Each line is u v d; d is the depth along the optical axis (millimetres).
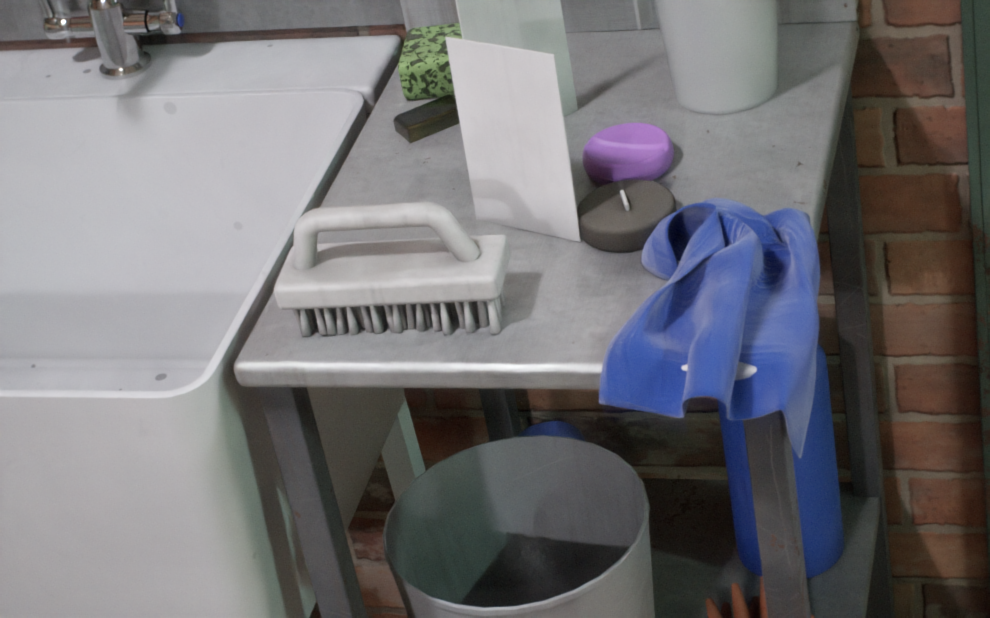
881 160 2105
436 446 2455
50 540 1820
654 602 2201
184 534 1778
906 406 2270
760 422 1633
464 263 1672
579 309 1686
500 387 1654
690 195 1799
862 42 2036
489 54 1715
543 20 1887
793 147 1835
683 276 1634
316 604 2650
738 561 2231
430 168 1909
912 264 2166
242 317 1758
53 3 2217
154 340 2277
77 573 1840
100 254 2234
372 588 2612
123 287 2249
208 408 1705
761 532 1696
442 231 1660
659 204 1753
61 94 2155
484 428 2423
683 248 1714
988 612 2408
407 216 1658
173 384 2255
